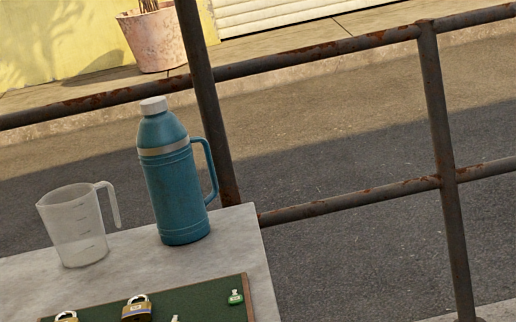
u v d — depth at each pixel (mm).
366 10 6367
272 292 1483
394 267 2730
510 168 2169
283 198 3496
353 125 4226
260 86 5293
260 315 1415
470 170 2168
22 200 4191
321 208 2160
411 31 2049
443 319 2372
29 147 5147
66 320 1468
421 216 3052
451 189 2168
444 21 2051
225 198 2022
